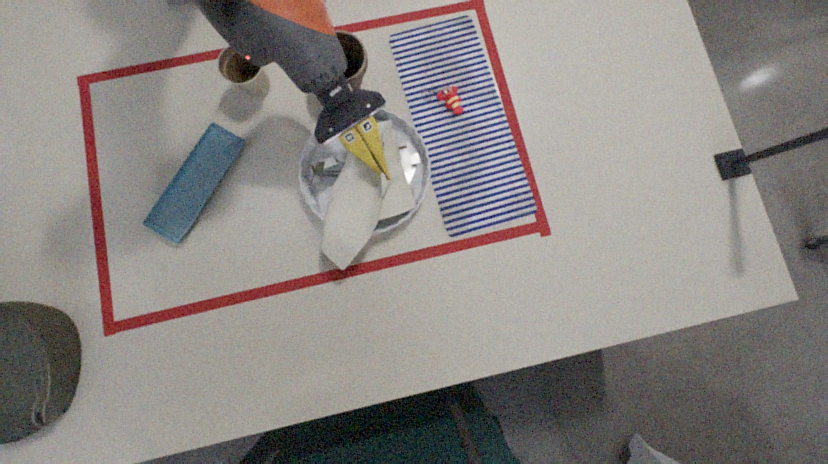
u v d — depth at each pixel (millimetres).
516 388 1442
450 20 818
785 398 1441
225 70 732
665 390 1443
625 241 753
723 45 1655
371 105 635
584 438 1417
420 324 728
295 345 721
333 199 706
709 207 764
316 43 537
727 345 1469
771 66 1642
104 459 690
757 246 752
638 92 799
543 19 824
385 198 730
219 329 725
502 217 755
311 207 722
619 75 805
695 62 810
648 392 1442
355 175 709
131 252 746
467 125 784
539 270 744
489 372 715
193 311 729
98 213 756
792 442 1418
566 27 821
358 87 773
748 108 1613
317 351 719
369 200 728
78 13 821
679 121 790
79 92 794
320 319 728
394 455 808
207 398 706
